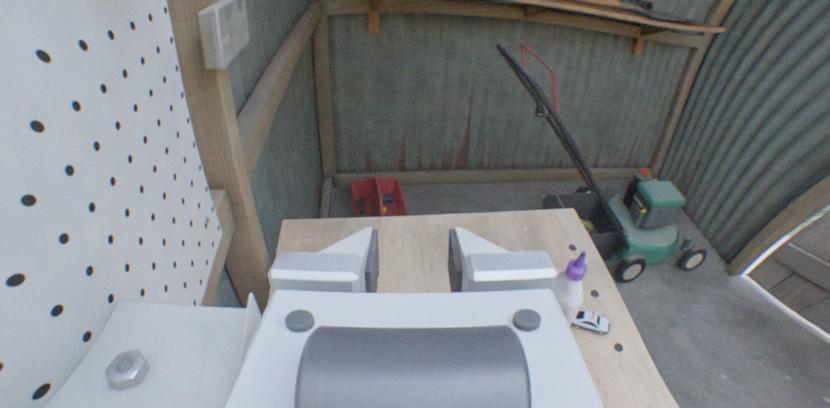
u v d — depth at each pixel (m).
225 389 0.166
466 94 2.109
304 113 1.627
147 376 0.165
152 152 0.253
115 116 0.204
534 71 2.053
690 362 1.391
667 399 0.476
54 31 0.161
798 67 1.548
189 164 0.323
